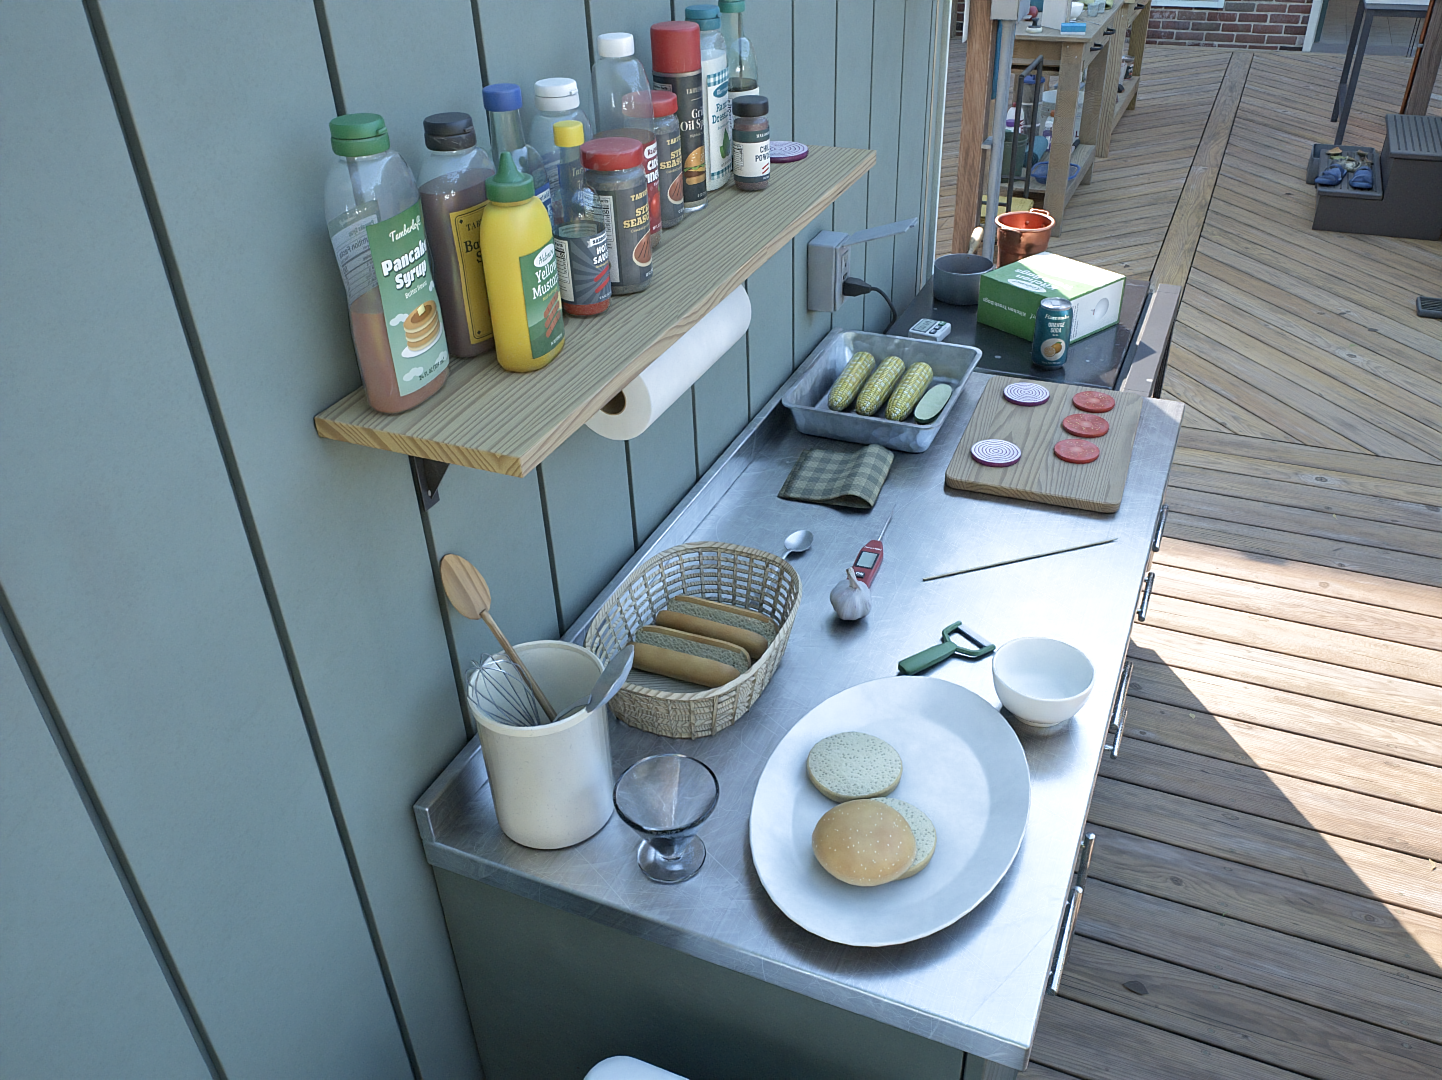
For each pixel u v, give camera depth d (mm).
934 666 1437
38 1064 836
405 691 1162
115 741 843
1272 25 8503
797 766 1280
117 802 856
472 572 1199
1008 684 1377
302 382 946
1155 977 2106
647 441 1562
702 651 1430
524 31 1129
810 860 1175
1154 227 5440
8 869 782
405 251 911
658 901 1151
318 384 963
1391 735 2601
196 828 934
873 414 1998
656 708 1308
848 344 2145
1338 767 2526
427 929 1289
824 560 1636
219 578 905
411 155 1014
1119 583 1569
